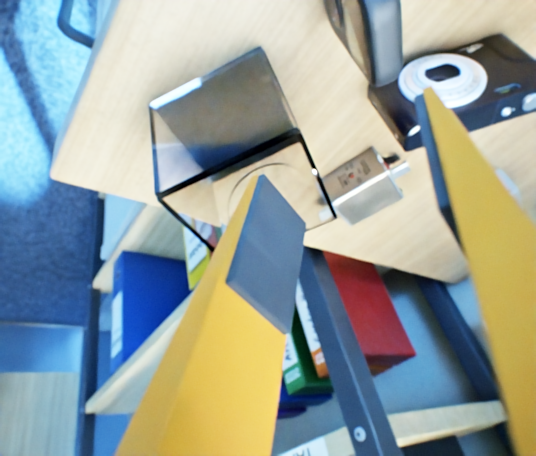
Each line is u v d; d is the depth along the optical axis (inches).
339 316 14.78
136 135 9.48
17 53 39.31
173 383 2.14
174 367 2.24
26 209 55.78
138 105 8.86
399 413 13.60
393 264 18.48
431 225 16.37
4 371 71.61
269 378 2.69
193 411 2.09
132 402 35.87
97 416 77.97
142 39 7.74
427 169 13.26
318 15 8.19
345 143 11.36
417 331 24.52
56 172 9.81
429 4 8.57
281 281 3.10
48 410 71.96
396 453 12.07
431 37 9.24
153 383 2.26
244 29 8.06
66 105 44.86
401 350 19.20
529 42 10.02
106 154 9.71
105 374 83.94
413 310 25.07
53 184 53.38
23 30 37.82
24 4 36.16
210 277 2.72
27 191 53.29
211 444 2.11
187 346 2.30
